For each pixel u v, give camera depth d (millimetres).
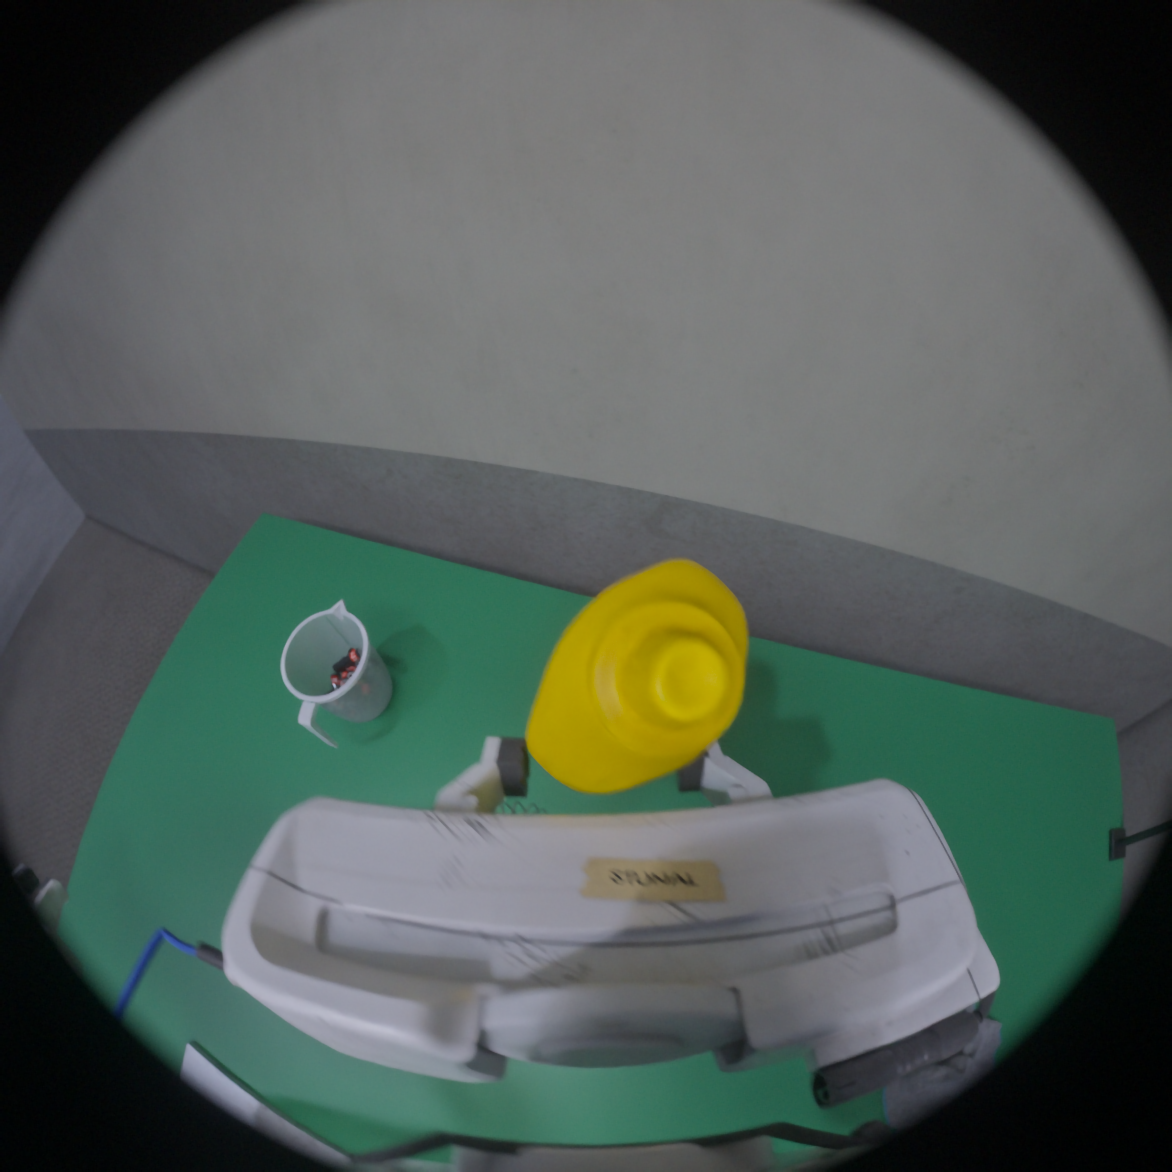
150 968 309
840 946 73
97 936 305
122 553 1856
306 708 468
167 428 886
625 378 526
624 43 215
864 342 389
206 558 1603
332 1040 60
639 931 86
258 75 225
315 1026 56
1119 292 181
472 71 254
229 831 474
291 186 370
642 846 108
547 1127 269
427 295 490
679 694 94
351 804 121
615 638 115
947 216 246
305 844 103
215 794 503
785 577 720
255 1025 306
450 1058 55
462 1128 260
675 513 684
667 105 261
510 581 721
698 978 73
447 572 734
